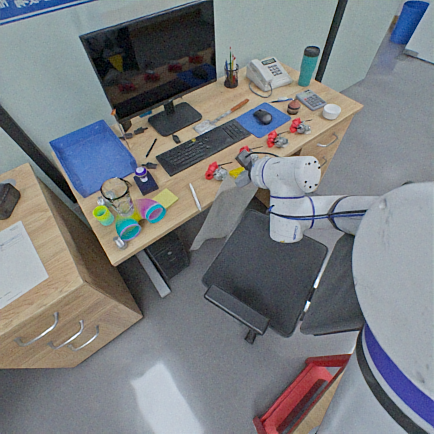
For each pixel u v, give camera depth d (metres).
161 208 0.886
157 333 1.345
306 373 1.104
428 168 1.942
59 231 0.871
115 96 0.944
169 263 1.347
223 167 1.018
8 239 0.858
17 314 0.719
